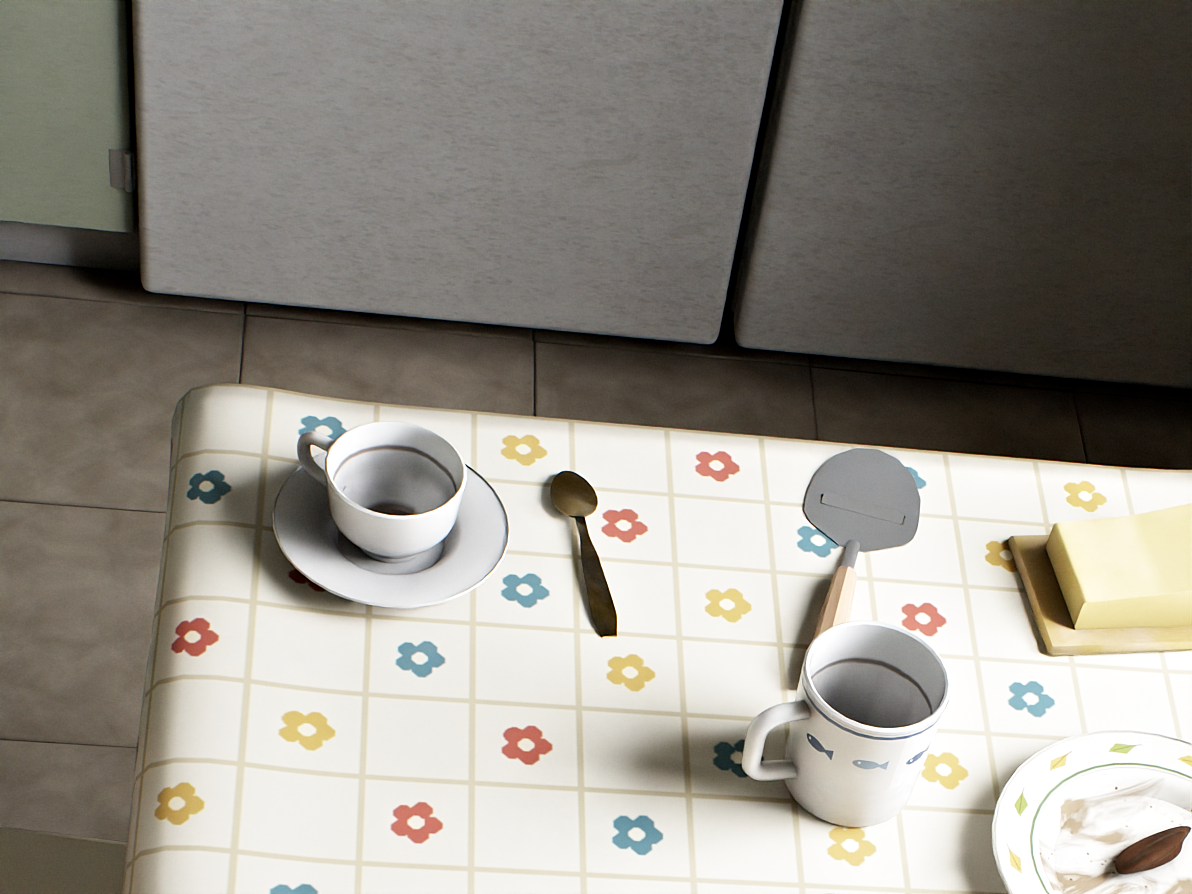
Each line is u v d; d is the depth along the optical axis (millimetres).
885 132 2519
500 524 1502
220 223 2539
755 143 2523
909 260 2650
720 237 2606
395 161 2497
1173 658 1569
